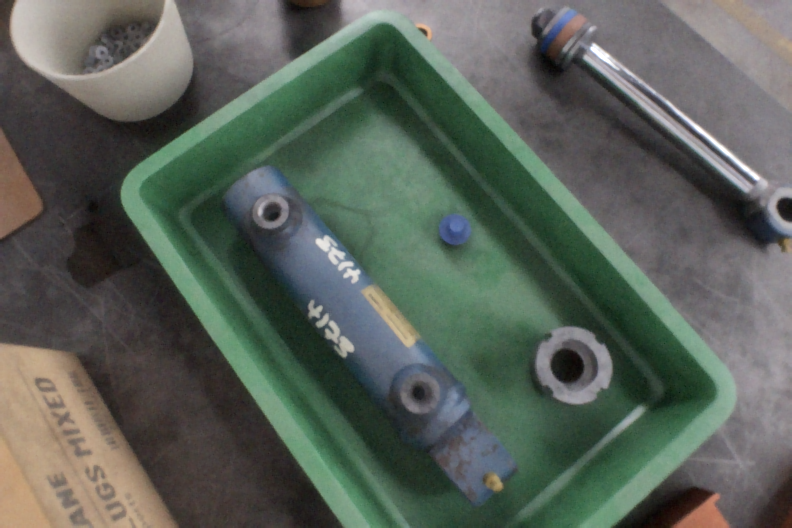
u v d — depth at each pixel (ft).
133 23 1.403
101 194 1.313
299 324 1.220
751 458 1.158
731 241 1.282
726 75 1.396
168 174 1.170
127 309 1.242
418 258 1.258
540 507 1.112
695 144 1.262
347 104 1.358
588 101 1.375
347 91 1.352
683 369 1.090
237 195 1.130
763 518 1.127
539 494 1.130
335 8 1.446
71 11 1.287
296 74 1.191
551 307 1.229
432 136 1.336
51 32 1.257
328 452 1.059
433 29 1.429
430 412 0.977
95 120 1.364
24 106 1.376
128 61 1.114
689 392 1.098
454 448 1.011
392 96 1.364
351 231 1.275
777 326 1.230
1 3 1.459
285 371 1.182
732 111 1.369
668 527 1.057
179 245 1.144
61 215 1.300
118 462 1.069
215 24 1.435
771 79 4.728
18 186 1.309
